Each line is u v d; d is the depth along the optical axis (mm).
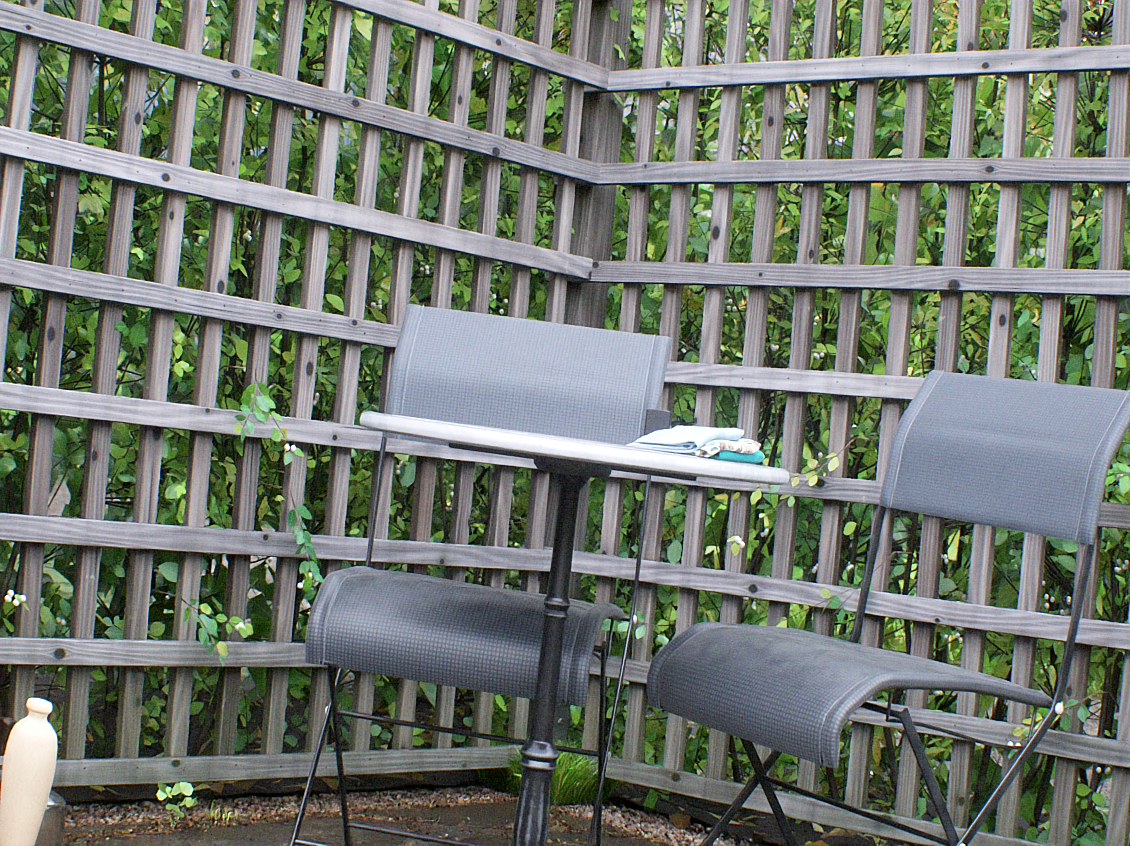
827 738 2748
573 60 4468
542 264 4422
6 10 3354
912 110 4049
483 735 3330
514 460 4383
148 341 3677
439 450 4207
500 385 3539
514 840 2977
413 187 4147
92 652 3558
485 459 4314
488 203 4318
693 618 4318
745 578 4199
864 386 4049
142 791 3883
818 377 4124
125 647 3614
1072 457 3044
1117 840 3614
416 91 4140
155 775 3680
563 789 4359
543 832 2971
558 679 2984
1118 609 4156
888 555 4015
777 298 4650
